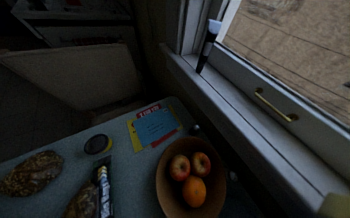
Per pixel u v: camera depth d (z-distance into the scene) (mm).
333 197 145
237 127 240
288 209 241
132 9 641
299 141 246
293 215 235
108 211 225
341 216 122
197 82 314
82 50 377
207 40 245
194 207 237
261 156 212
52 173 261
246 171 343
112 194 251
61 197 251
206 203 261
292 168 202
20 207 231
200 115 463
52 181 264
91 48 388
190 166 279
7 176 233
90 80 462
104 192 238
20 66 317
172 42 378
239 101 295
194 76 330
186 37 342
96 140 293
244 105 288
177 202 261
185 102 552
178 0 264
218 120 334
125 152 332
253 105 295
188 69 349
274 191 255
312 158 223
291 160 212
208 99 288
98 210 217
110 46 417
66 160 294
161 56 577
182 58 388
